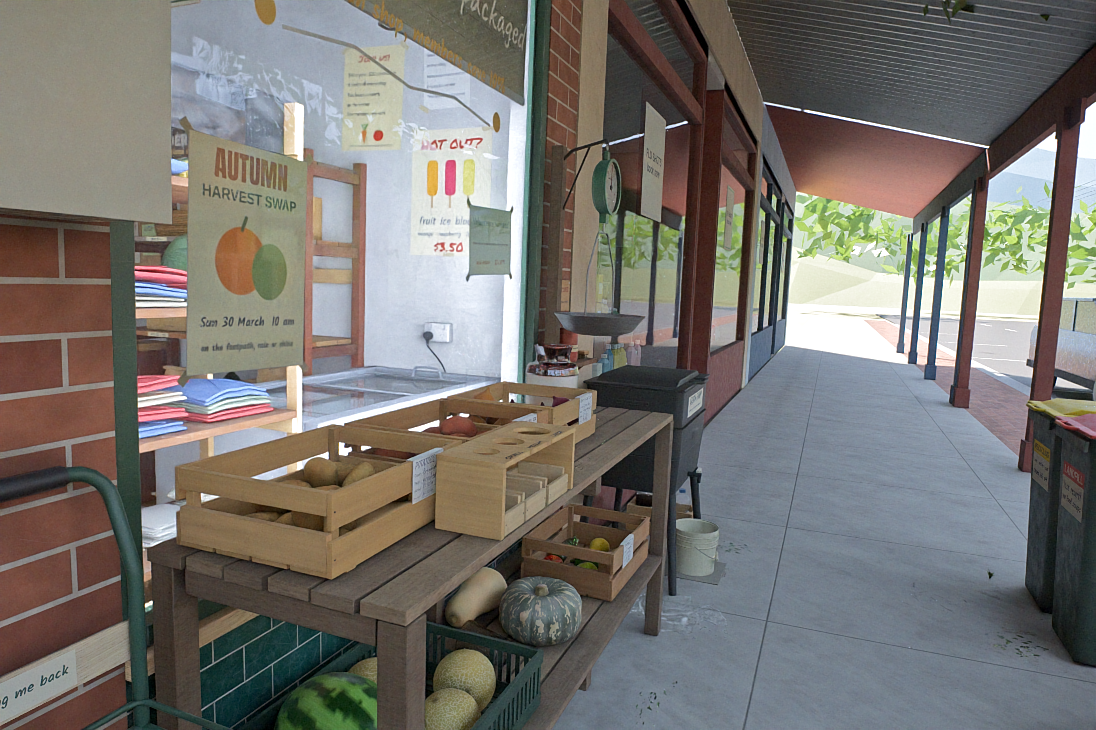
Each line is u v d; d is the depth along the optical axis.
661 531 2.504
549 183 2.591
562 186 2.531
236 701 1.353
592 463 1.767
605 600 2.146
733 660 2.399
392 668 0.960
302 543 1.034
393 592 0.999
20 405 0.938
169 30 0.904
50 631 0.997
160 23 0.891
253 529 1.065
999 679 2.319
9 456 0.929
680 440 2.866
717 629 2.617
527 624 1.818
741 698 2.174
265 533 1.057
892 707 2.146
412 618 0.959
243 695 1.370
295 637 1.500
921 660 2.432
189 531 1.112
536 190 2.522
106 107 0.835
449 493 1.245
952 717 2.099
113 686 1.097
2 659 0.937
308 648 1.542
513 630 1.841
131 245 1.077
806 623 2.687
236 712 1.355
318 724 1.192
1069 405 2.811
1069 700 2.200
